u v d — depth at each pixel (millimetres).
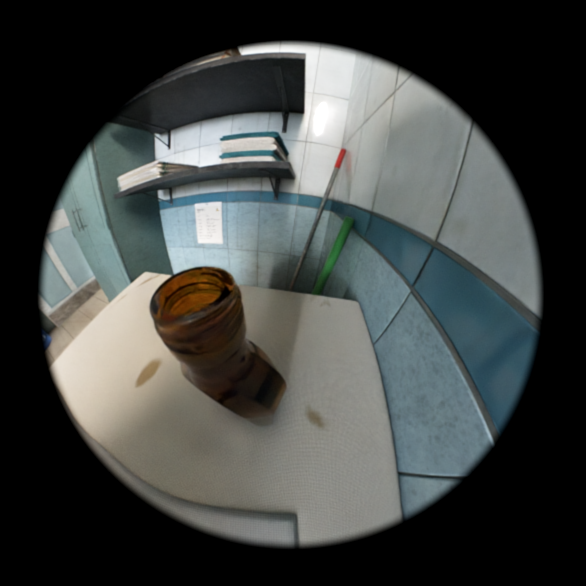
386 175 195
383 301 221
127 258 547
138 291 235
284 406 138
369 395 150
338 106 345
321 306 279
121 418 68
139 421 77
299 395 151
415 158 113
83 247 424
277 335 217
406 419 102
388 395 150
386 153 178
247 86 205
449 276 95
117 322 162
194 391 130
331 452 97
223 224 805
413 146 108
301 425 122
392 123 131
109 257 483
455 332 81
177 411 105
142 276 280
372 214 271
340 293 455
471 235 65
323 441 107
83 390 61
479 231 57
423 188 115
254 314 244
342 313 270
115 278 586
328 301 293
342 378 171
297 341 213
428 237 123
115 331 148
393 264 200
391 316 193
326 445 103
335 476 75
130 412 79
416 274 147
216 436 97
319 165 575
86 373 77
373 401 143
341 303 293
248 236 852
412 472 56
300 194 686
